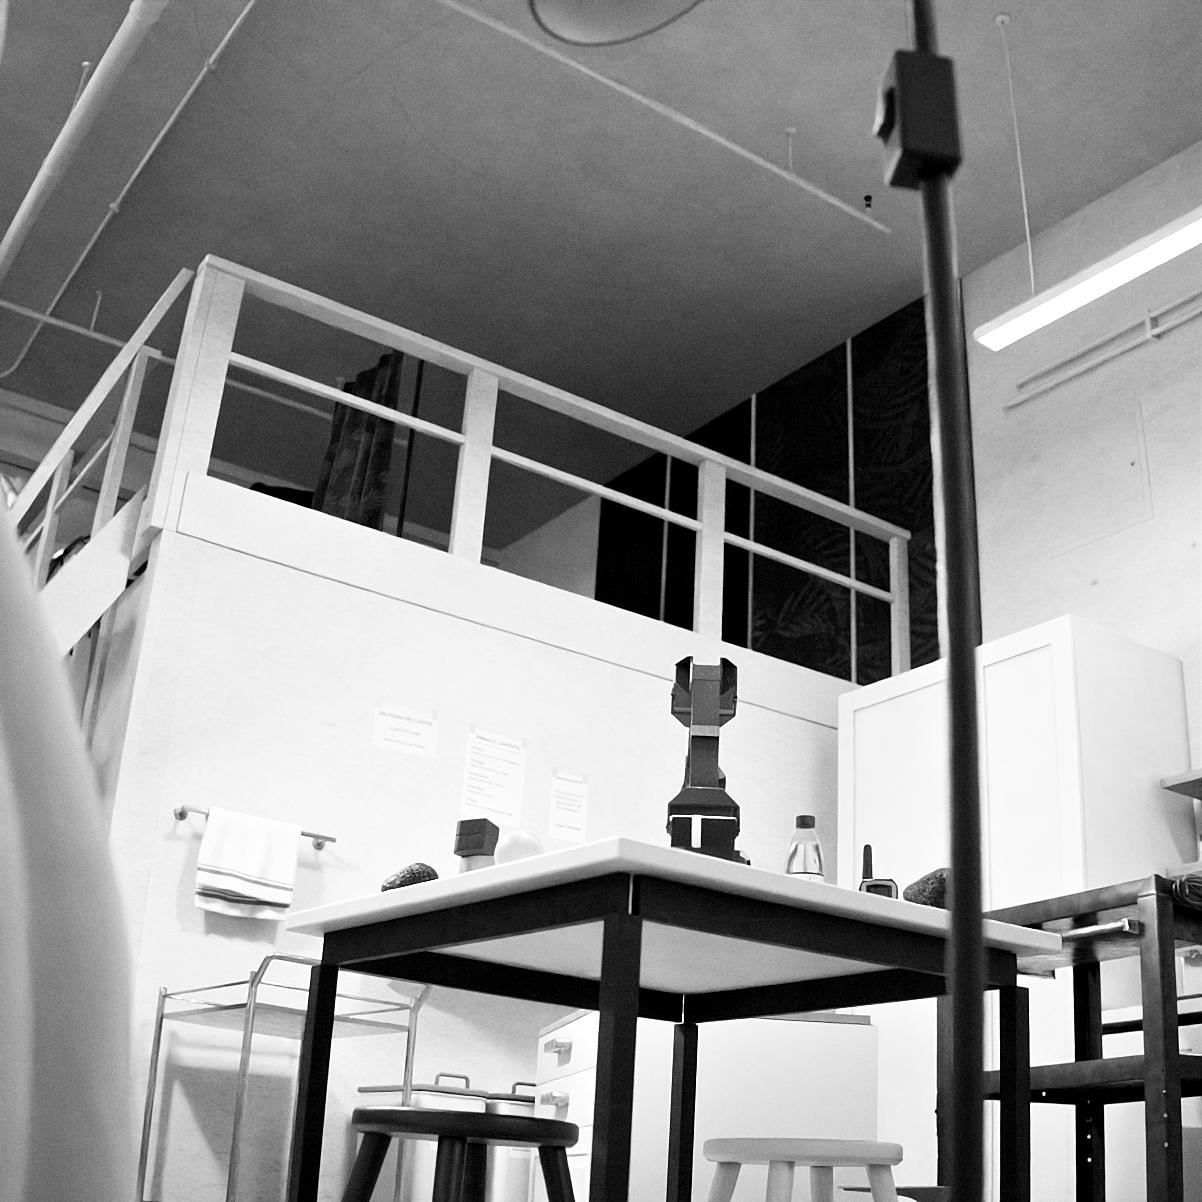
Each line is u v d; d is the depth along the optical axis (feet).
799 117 17.879
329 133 18.548
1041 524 18.292
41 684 2.170
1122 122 17.449
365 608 14.877
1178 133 17.524
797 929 5.840
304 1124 6.665
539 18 3.465
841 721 17.329
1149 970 9.849
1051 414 18.637
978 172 18.596
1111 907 10.307
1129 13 15.735
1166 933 9.915
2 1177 1.560
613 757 16.144
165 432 14.263
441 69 17.380
